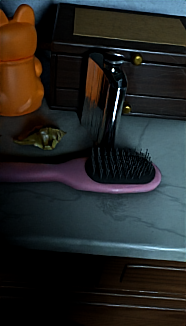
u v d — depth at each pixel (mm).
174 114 522
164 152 474
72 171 399
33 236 348
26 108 494
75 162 413
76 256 407
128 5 664
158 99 502
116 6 666
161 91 492
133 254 362
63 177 395
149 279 437
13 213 366
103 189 390
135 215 383
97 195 399
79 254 404
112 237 357
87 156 449
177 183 430
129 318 535
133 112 520
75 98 499
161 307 507
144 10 670
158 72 470
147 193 411
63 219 367
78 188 391
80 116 516
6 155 433
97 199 394
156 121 529
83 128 495
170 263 414
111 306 503
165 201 404
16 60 452
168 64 464
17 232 348
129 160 422
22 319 549
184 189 423
